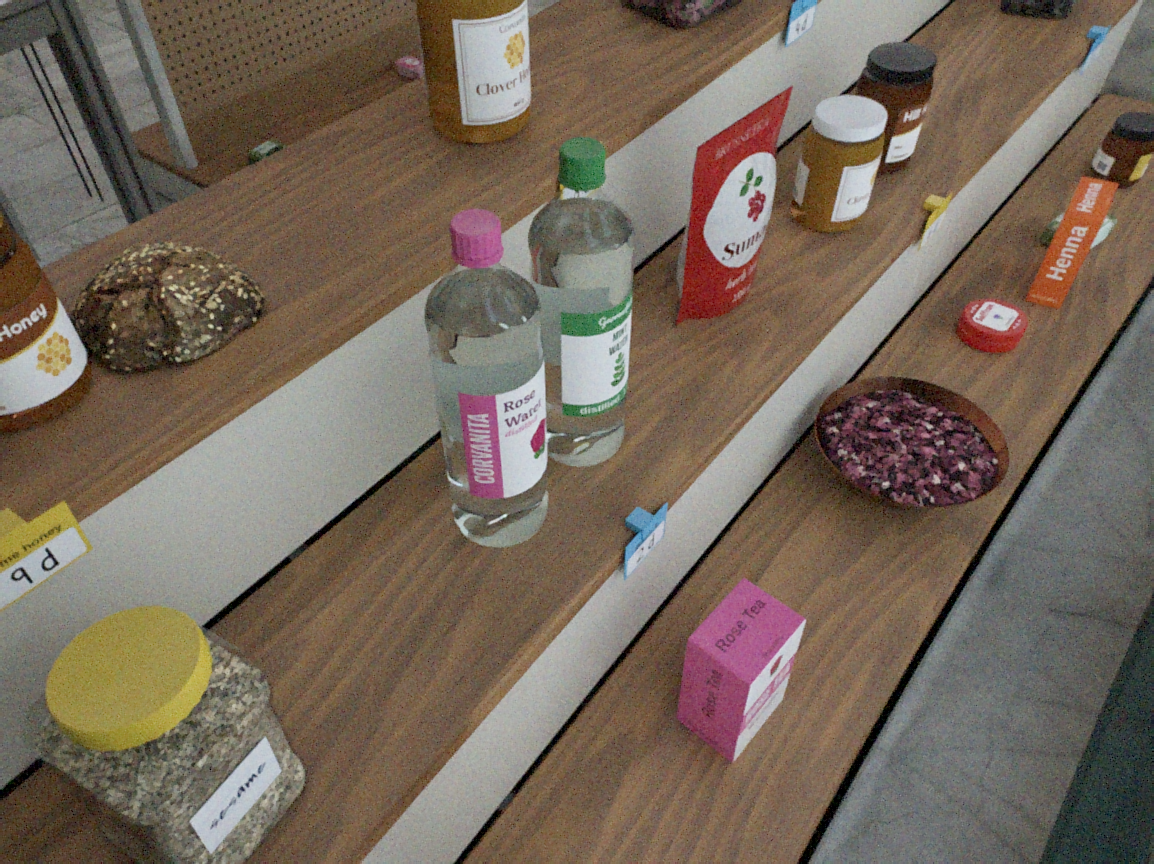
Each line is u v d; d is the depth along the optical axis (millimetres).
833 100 1022
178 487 634
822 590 949
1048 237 1334
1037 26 1401
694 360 921
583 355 725
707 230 881
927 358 1189
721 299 946
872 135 989
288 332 673
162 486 623
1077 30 1387
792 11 1038
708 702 796
